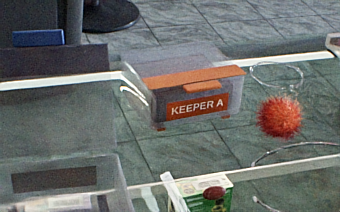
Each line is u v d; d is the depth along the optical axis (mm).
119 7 3274
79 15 2361
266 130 714
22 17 2233
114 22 3132
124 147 2328
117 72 860
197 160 2300
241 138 2439
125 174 2199
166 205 2084
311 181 2254
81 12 2367
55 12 2286
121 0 3364
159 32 3138
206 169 2261
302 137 2479
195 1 3493
